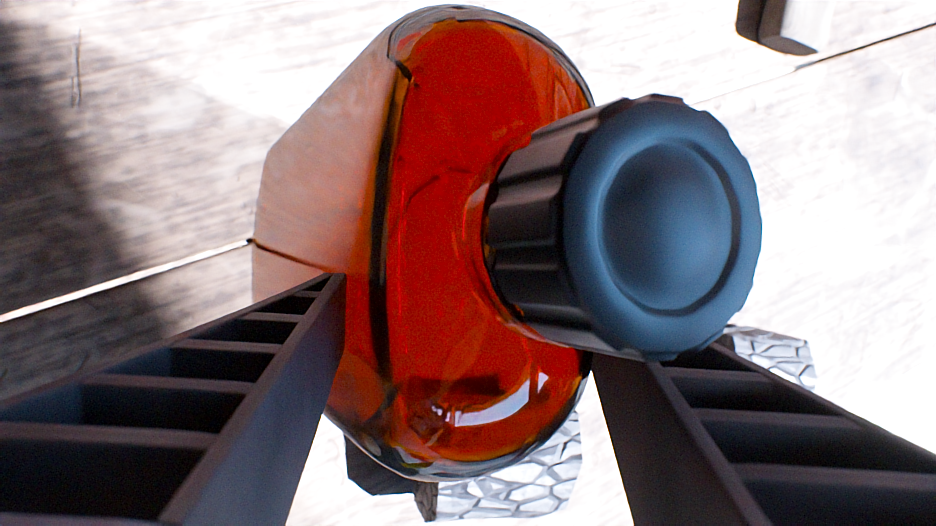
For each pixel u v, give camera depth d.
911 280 0.423
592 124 0.081
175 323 0.260
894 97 0.417
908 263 0.422
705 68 0.361
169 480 0.070
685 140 0.084
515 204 0.085
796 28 0.355
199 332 0.097
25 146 0.242
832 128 0.397
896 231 0.418
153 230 0.257
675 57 0.354
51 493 0.070
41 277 0.243
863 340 0.406
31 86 0.243
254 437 0.075
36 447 0.068
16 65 0.241
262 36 0.273
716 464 0.070
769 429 0.081
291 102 0.278
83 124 0.249
